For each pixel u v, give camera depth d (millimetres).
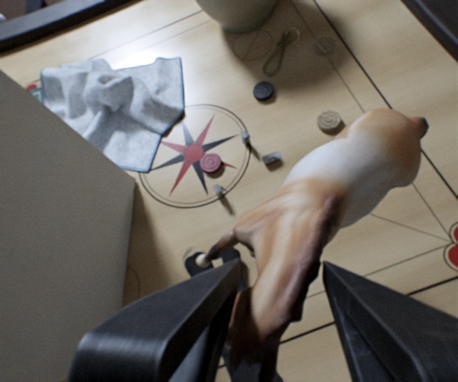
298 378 332
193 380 100
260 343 117
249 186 426
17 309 255
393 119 192
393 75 448
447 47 441
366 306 87
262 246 156
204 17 569
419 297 339
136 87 485
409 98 429
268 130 454
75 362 70
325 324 345
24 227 268
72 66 552
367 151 179
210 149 461
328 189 169
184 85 518
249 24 511
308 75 477
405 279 347
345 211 173
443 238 356
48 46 622
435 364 62
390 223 373
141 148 483
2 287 244
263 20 523
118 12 621
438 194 375
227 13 472
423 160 393
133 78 486
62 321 299
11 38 621
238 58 517
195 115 491
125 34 593
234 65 514
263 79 491
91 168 364
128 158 480
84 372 69
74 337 312
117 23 609
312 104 456
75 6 621
